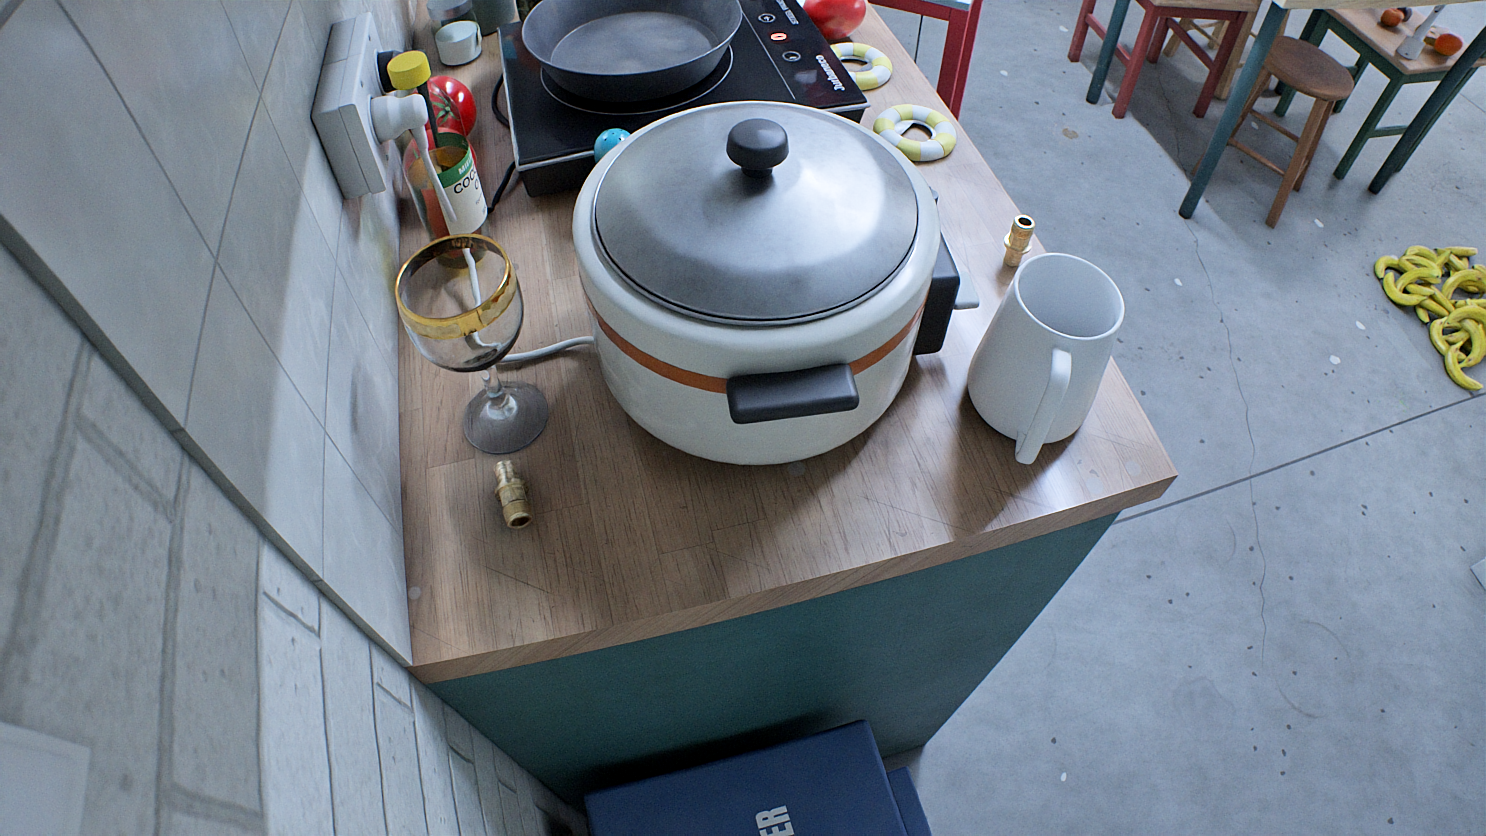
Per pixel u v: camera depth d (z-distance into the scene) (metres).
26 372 0.210
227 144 0.380
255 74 0.428
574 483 0.633
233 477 0.338
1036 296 0.640
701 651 0.660
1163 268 2.041
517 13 1.036
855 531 0.612
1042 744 1.379
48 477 0.213
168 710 0.250
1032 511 0.621
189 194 0.330
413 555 0.597
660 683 0.703
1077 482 0.635
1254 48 1.694
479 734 0.710
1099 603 1.530
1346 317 1.968
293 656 0.374
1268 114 2.505
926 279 0.535
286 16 0.492
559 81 0.805
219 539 0.325
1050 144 2.320
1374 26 2.072
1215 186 2.250
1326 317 1.965
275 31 0.468
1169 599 1.529
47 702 0.191
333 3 0.620
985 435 0.659
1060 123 2.384
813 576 0.592
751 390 0.507
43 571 0.202
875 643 0.770
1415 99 2.661
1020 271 0.587
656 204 0.532
